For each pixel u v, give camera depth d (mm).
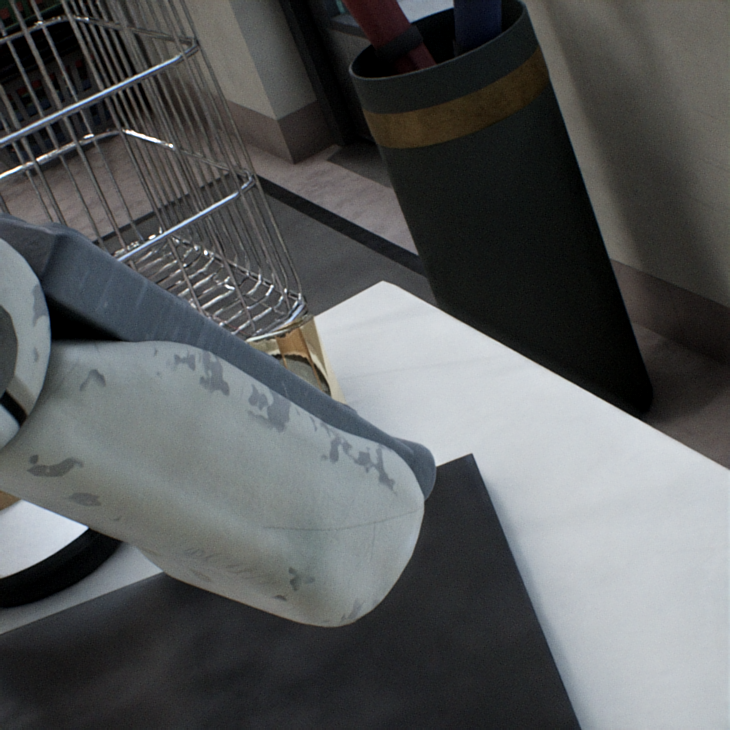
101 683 483
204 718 451
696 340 2113
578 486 503
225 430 98
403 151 1888
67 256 89
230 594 112
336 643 459
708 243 1966
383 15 1930
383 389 602
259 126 3375
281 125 3258
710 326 2061
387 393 598
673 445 504
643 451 507
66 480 92
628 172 2058
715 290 2006
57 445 90
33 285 86
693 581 445
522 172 1879
